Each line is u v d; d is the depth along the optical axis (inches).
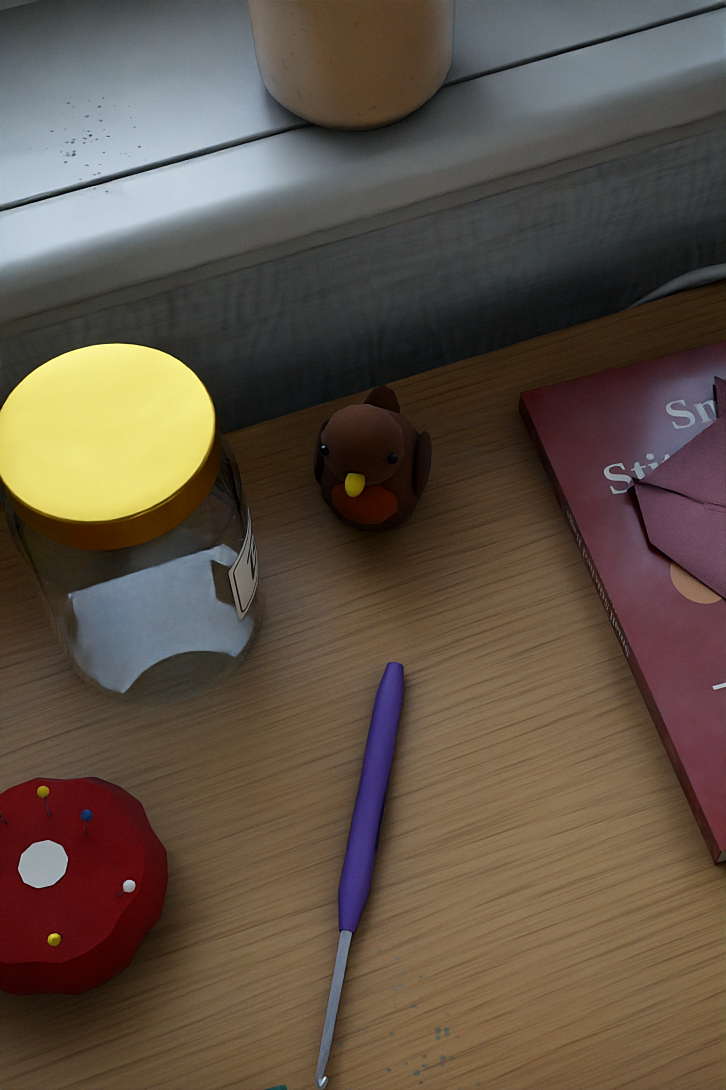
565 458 22.64
